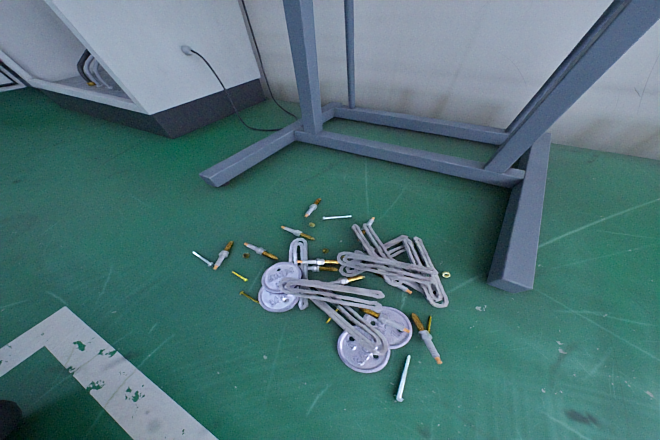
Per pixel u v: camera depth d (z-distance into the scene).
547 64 0.507
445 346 0.293
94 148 0.704
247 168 0.571
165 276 0.379
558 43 0.474
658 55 0.431
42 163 0.651
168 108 0.671
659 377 0.263
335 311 0.308
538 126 0.368
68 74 0.944
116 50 0.523
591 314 0.314
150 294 0.357
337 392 0.264
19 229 0.468
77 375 0.284
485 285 0.349
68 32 0.890
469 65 0.571
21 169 0.632
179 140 0.722
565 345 0.289
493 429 0.238
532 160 0.496
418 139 0.674
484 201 0.479
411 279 0.330
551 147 0.618
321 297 0.314
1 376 0.286
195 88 0.702
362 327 0.294
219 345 0.303
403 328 0.296
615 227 0.419
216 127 0.780
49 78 0.910
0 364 0.295
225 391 0.268
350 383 0.269
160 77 0.616
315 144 0.648
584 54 0.282
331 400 0.259
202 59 0.676
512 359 0.280
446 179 0.535
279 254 0.402
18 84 0.866
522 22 0.472
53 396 0.270
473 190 0.504
